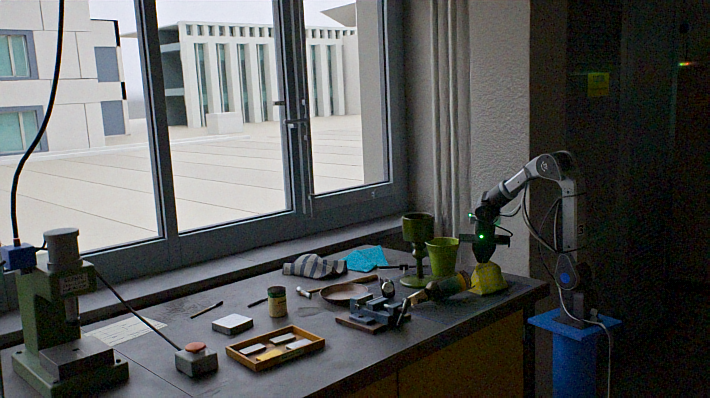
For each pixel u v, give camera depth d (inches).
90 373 55.37
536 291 76.89
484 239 73.27
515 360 78.00
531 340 80.25
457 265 87.72
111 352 57.07
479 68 102.43
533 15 95.32
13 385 57.51
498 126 101.52
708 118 164.44
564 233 63.49
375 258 92.13
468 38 106.34
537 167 63.71
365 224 110.75
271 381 55.59
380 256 92.36
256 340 63.36
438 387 67.61
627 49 122.98
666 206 144.25
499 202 69.06
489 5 99.41
